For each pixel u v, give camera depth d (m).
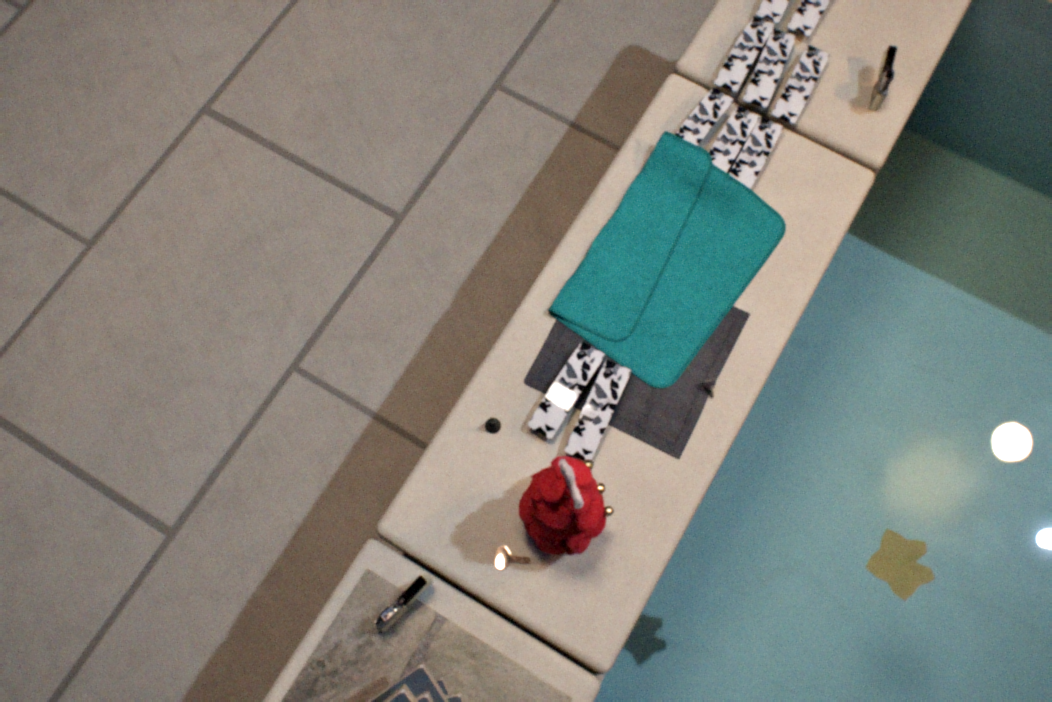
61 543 1.361
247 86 1.620
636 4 1.680
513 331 0.915
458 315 1.481
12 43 1.649
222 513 1.375
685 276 0.933
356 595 0.829
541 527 0.772
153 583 1.342
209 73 1.629
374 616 0.823
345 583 0.835
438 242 1.523
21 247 1.517
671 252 0.940
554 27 1.663
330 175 1.564
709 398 0.893
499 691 0.803
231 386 1.440
